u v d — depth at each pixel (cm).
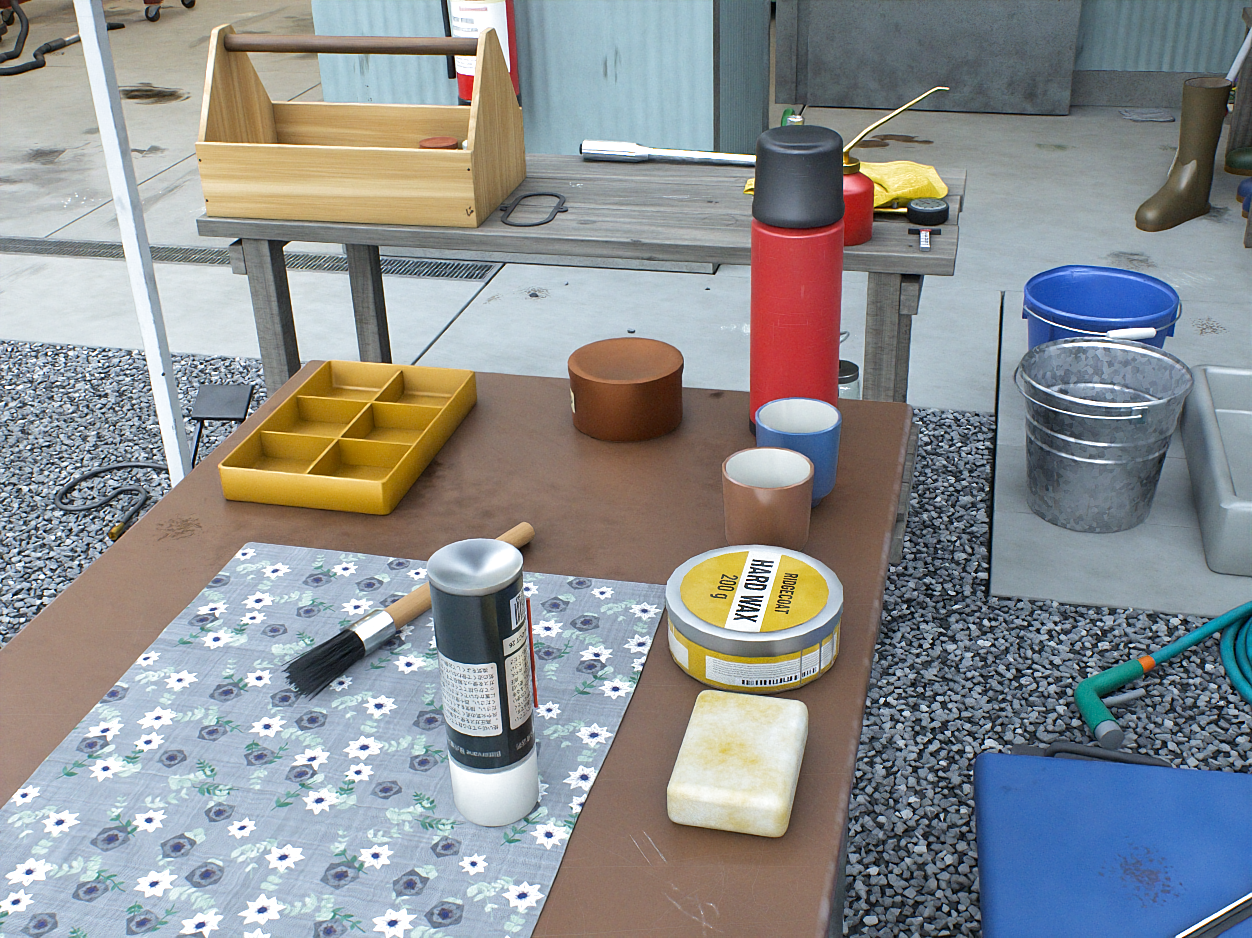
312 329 338.5
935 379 302.8
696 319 336.2
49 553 252.3
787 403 116.6
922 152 451.1
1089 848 115.5
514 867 80.9
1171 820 118.0
